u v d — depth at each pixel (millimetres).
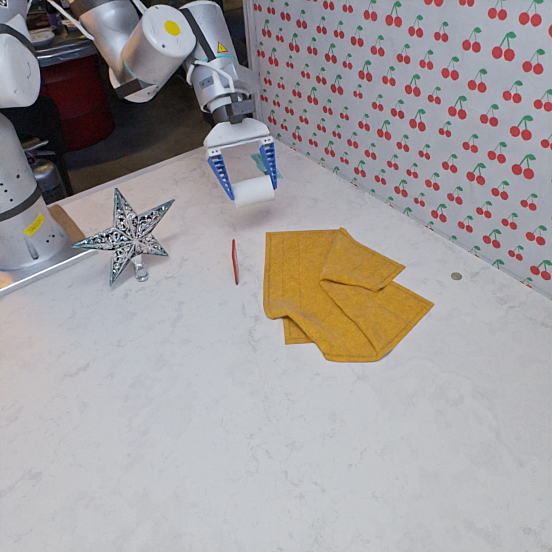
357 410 781
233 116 943
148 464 719
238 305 952
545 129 822
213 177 1294
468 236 1045
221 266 1036
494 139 902
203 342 886
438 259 1046
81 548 637
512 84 833
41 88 2982
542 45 770
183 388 815
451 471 707
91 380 828
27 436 754
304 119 1303
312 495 684
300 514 666
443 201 1057
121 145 3308
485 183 957
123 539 645
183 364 851
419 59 953
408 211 1151
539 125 827
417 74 971
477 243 1035
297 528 652
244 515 665
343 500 679
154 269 1031
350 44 1071
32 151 2320
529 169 875
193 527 655
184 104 3775
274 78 1327
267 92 1378
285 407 787
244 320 924
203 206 1197
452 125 959
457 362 848
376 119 1106
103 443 744
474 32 845
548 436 745
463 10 844
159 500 681
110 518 664
